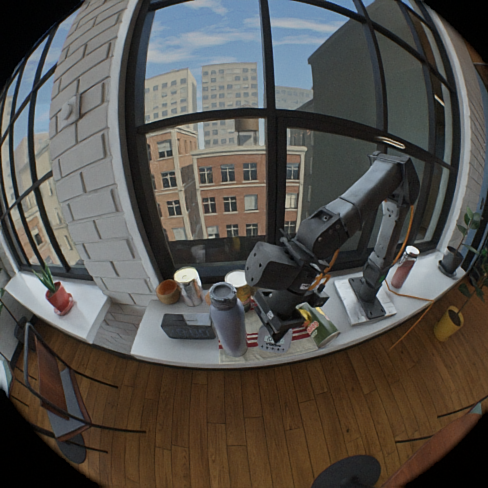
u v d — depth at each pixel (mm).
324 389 723
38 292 374
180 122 338
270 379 842
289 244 272
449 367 390
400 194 255
